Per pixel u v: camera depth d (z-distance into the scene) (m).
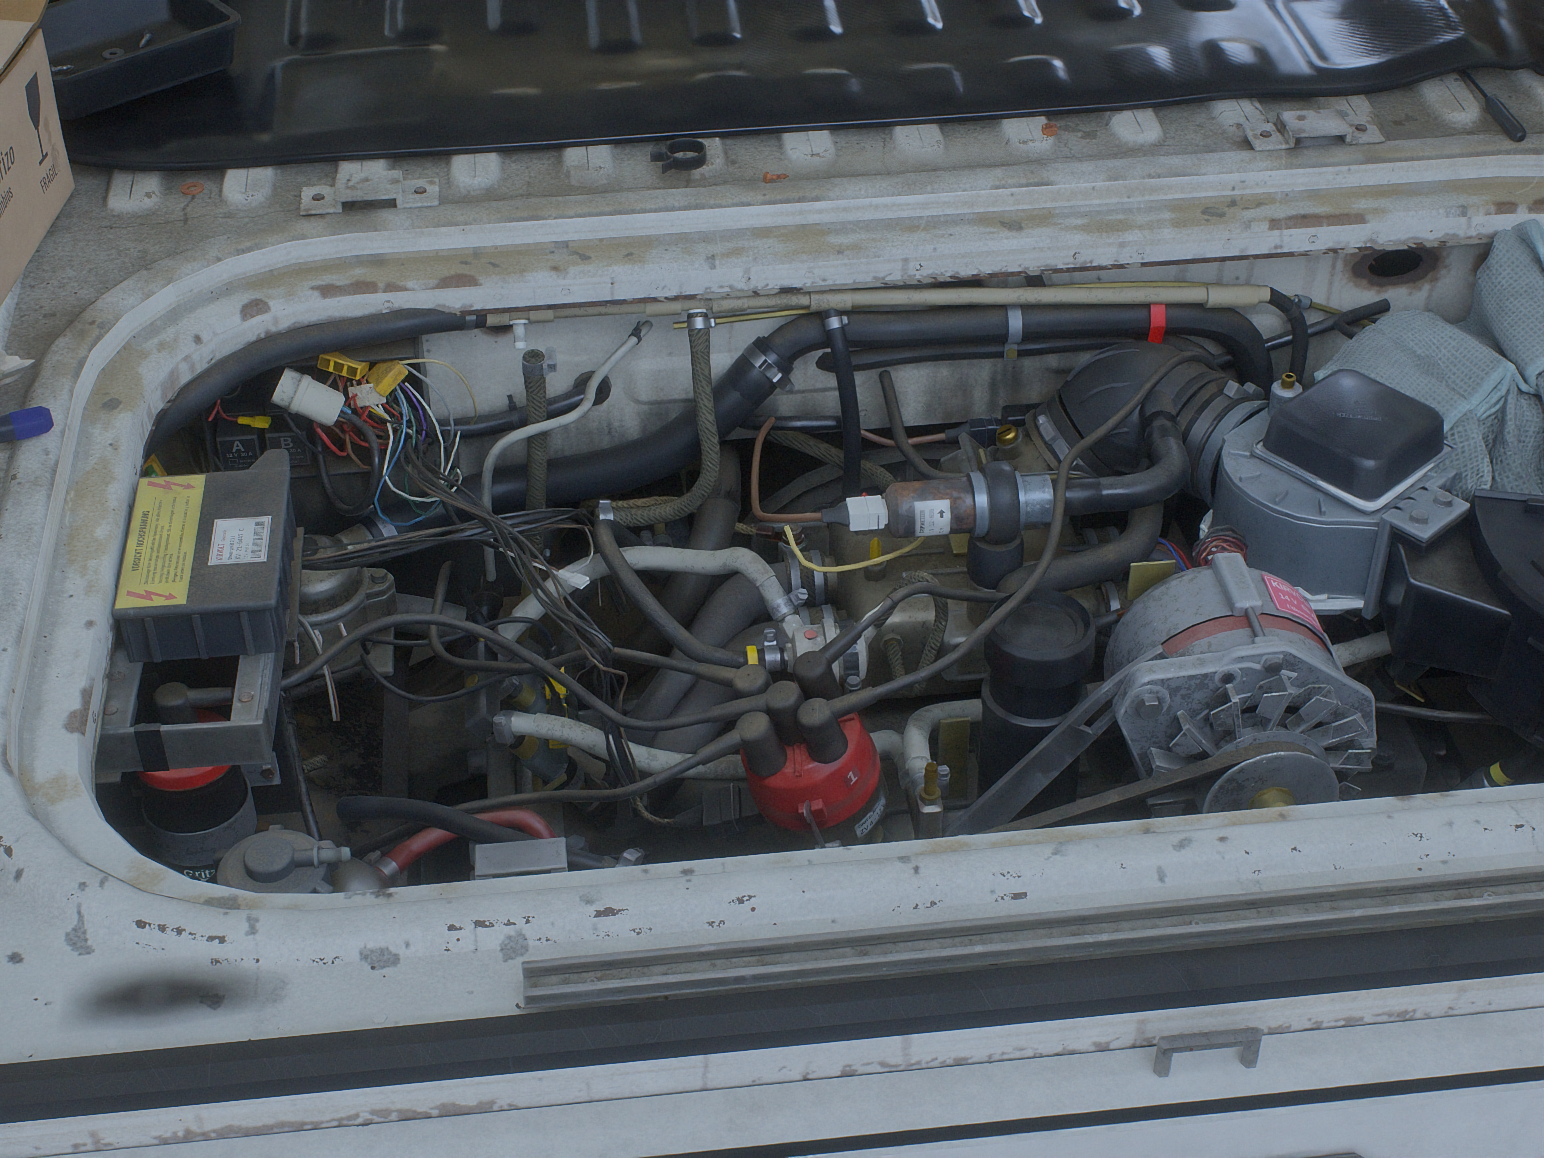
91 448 1.361
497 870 1.090
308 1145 0.999
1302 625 1.422
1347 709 1.319
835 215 1.544
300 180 1.574
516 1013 1.000
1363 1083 1.018
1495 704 1.433
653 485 2.017
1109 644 1.397
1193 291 1.586
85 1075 0.957
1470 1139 1.033
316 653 1.566
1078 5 1.732
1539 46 1.652
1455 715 1.463
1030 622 1.354
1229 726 1.298
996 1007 0.986
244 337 1.486
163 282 1.463
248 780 1.405
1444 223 1.566
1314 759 1.293
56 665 1.209
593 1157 0.992
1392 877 1.056
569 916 1.034
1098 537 1.599
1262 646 1.298
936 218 1.552
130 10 1.688
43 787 1.137
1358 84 1.632
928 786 1.355
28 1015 1.002
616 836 1.522
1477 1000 1.045
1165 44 1.663
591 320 1.584
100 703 1.220
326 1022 0.997
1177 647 1.339
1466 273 1.643
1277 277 1.627
